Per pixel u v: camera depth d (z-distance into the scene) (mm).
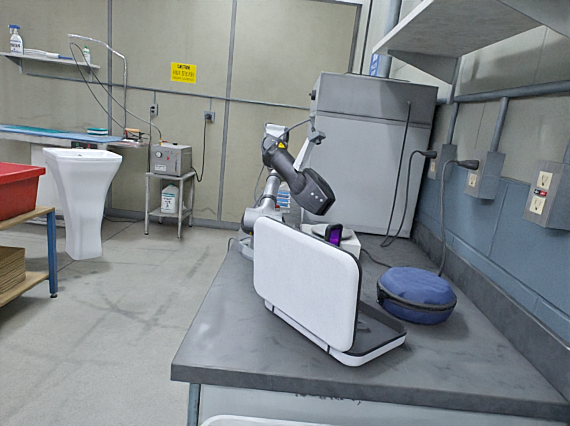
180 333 2230
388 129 1364
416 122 1359
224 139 4037
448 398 618
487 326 850
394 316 843
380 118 1356
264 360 636
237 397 623
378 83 1326
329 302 613
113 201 4203
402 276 865
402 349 718
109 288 2651
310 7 3731
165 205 3858
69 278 2723
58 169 2767
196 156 4084
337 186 1414
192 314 2450
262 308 807
